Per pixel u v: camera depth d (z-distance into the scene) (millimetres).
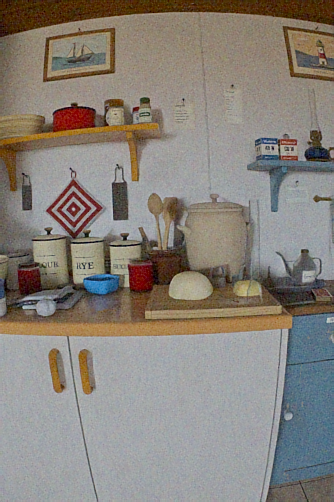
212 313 832
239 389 853
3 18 1117
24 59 1304
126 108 1334
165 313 836
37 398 868
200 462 889
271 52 1287
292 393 1110
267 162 1170
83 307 952
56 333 819
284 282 1387
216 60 1299
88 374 824
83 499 921
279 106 1321
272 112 1326
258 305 836
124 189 1371
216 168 1363
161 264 1173
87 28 1283
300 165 1168
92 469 900
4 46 1293
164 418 868
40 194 1386
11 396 870
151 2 1171
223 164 1360
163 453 885
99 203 1375
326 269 1410
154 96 1326
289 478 1168
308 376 1101
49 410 873
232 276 1052
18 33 1282
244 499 911
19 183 1381
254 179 1366
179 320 821
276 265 1411
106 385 857
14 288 1174
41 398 868
